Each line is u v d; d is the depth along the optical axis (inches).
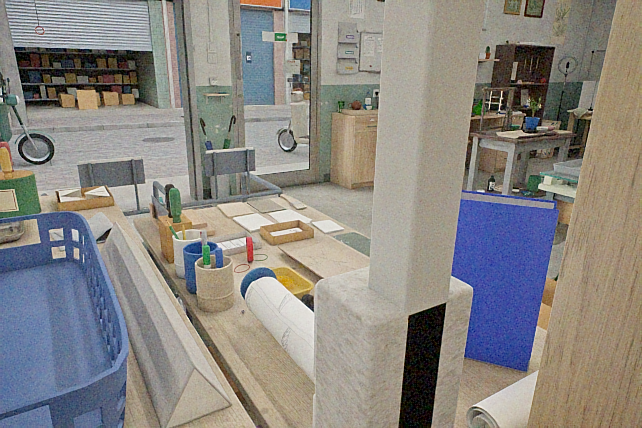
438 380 12.57
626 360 12.39
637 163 11.40
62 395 16.90
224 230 58.83
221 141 174.46
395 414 11.94
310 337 28.85
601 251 12.50
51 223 36.80
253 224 60.07
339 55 189.52
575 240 13.07
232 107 172.93
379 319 10.62
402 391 11.81
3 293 32.44
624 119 11.50
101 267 27.16
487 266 31.24
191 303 40.94
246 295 35.91
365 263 48.75
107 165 61.59
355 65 194.67
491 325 32.40
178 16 157.75
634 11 10.95
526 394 27.24
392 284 11.21
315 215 65.32
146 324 26.24
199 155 168.07
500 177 220.81
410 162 9.97
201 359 23.97
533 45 238.58
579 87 289.54
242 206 67.49
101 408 18.29
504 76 239.02
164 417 20.98
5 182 46.18
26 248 36.21
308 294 39.13
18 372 24.34
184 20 155.03
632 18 11.01
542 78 254.36
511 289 31.08
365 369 11.00
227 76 168.57
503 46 236.81
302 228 59.24
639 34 10.94
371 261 11.82
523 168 172.71
